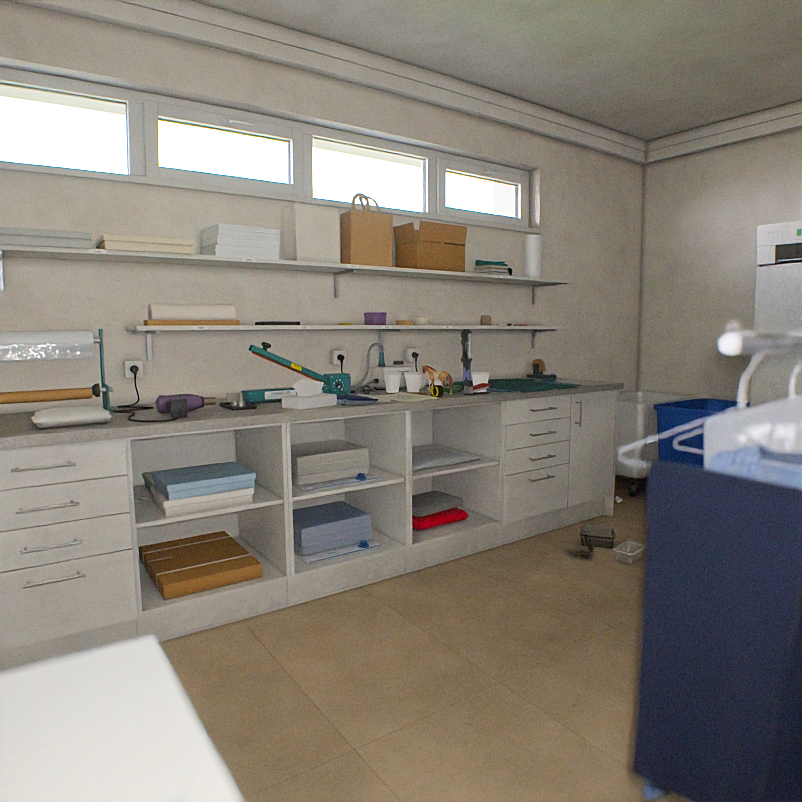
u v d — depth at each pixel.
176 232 2.792
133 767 0.519
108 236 2.378
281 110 3.032
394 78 3.336
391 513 3.036
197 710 1.888
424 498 3.289
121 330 2.692
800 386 3.343
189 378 2.892
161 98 2.781
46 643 2.079
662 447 4.103
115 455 2.109
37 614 1.999
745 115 4.085
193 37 2.689
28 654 2.047
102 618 2.127
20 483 1.939
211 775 0.512
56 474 2.002
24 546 1.961
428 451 3.532
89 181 2.554
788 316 3.372
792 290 3.343
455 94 3.596
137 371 2.676
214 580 2.439
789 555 0.739
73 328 2.575
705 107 3.975
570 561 3.144
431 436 3.766
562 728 1.797
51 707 0.602
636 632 2.379
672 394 4.805
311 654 2.241
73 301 2.565
